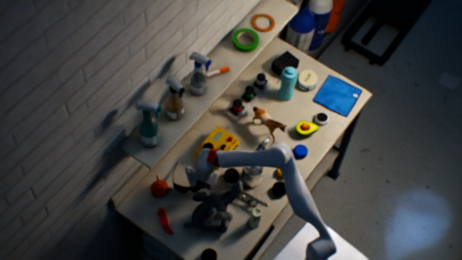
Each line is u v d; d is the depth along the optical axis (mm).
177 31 2679
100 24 2186
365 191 4244
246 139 3337
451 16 5023
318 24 3815
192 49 2894
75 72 2218
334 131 3391
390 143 4434
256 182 3165
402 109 4577
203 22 2838
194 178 2970
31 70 2013
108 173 2871
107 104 2523
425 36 4913
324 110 3452
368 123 4504
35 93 2095
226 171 3210
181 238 3053
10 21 1817
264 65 3575
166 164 3240
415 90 4663
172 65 2813
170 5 2513
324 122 3382
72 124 2388
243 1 3078
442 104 4616
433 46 4870
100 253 3311
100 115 2525
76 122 2404
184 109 2908
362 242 4068
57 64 2108
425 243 4090
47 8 1916
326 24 3880
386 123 4512
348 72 4709
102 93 2445
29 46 1942
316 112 3443
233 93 3472
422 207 4211
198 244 3044
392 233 4110
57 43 2047
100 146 2667
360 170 4318
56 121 2288
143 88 2703
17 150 2188
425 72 4747
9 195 2300
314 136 3369
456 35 4933
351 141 4425
